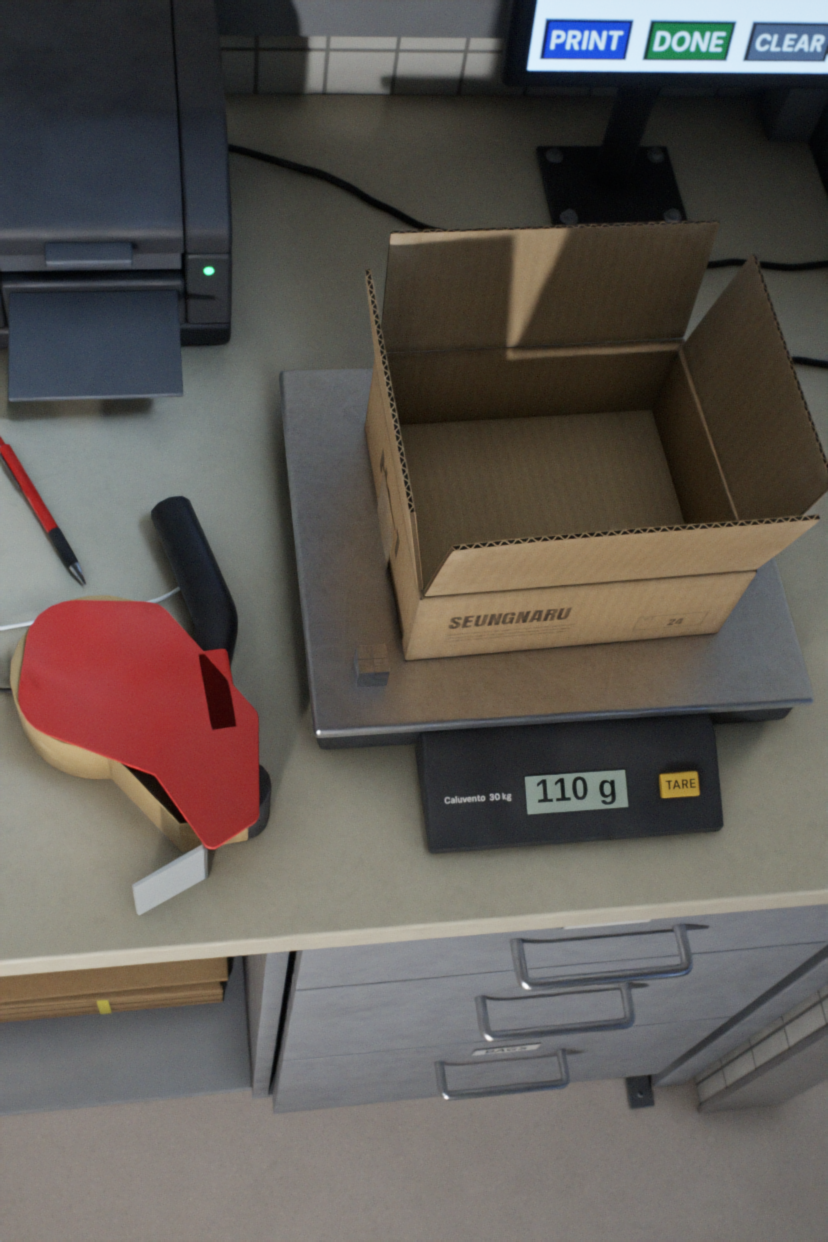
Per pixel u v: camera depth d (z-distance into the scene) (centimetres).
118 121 96.9
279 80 122.4
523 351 95.6
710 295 117.8
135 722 87.8
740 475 90.3
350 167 120.2
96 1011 155.3
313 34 112.5
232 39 118.1
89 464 103.0
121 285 101.7
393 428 80.3
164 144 97.4
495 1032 118.3
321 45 119.7
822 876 94.0
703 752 93.5
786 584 104.8
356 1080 146.1
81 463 103.0
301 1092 148.3
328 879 90.1
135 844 89.8
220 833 84.9
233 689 89.6
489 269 89.3
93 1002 151.4
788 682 94.8
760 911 106.5
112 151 96.9
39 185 96.2
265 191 117.8
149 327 100.8
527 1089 142.0
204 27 101.9
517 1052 143.3
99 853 89.3
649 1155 171.7
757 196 124.0
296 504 97.2
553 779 91.7
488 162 122.3
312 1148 167.8
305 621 93.0
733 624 96.5
